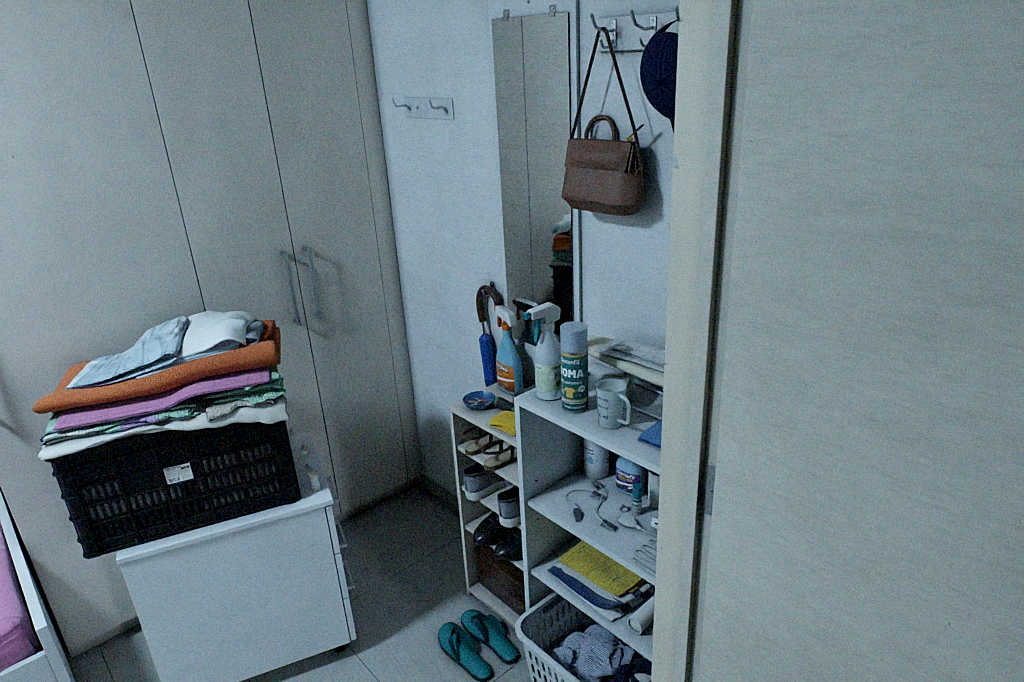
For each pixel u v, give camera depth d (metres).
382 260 2.545
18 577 1.873
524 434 1.806
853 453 0.797
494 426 1.963
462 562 2.552
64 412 1.703
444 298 2.427
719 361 0.954
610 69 1.601
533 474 1.875
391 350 2.683
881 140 0.675
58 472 1.661
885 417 0.756
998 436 0.676
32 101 1.736
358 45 2.264
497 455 2.068
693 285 0.988
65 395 1.675
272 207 2.217
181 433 1.748
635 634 1.744
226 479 1.839
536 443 1.848
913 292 0.695
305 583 2.008
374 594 2.424
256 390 1.786
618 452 1.529
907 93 0.646
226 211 2.124
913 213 0.673
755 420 0.886
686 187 0.948
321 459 2.600
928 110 0.637
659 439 1.523
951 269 0.663
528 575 1.983
